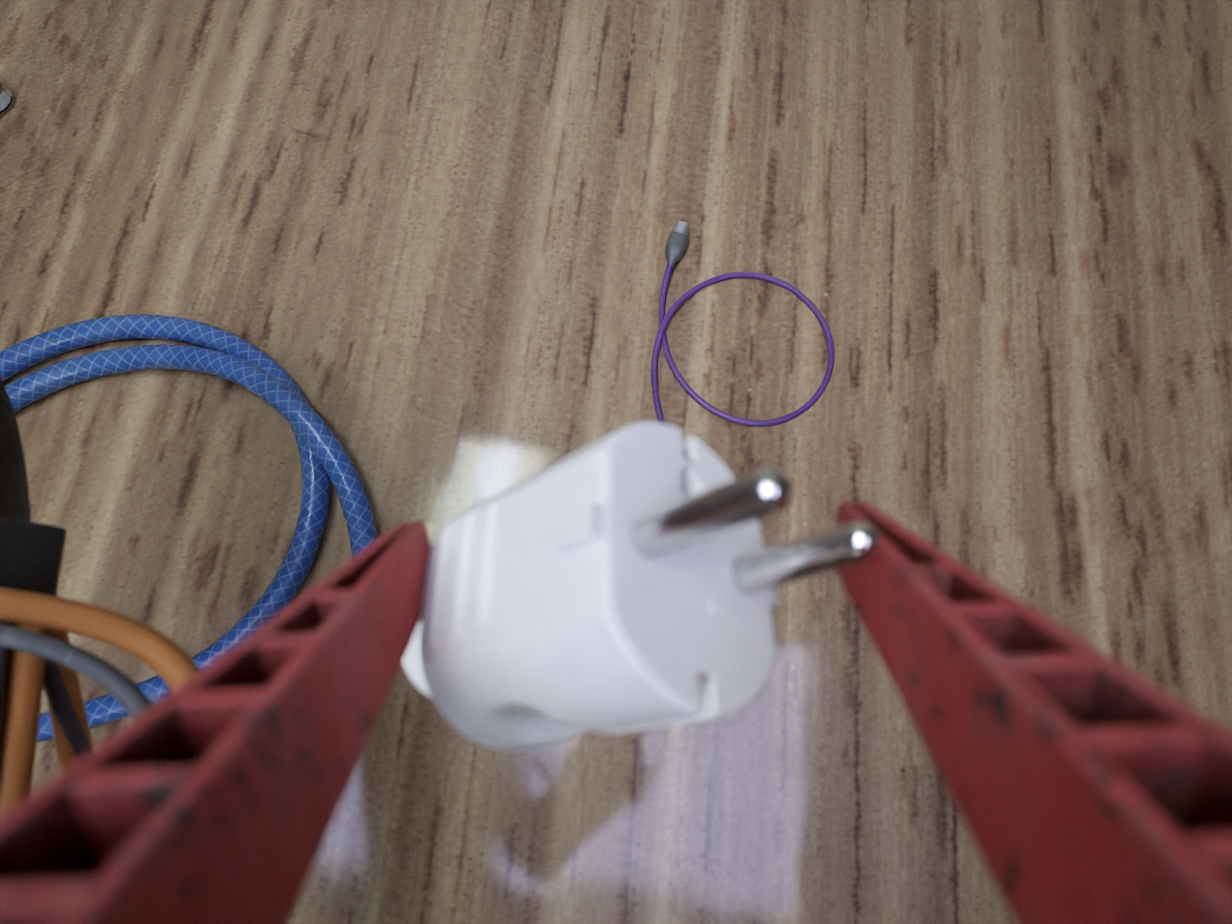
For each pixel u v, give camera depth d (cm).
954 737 6.4
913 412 45.0
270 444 43.4
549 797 38.8
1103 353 46.3
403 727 39.5
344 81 50.3
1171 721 5.0
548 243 47.4
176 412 43.8
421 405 44.3
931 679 6.9
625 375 45.1
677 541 7.5
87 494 42.4
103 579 41.1
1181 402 45.6
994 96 51.3
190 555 41.6
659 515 7.6
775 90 51.0
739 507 6.9
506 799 38.7
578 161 49.1
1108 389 45.7
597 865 38.0
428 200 48.0
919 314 46.7
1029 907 5.3
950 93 51.3
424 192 48.1
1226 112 51.4
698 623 8.1
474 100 50.1
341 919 37.0
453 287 46.4
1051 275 47.7
